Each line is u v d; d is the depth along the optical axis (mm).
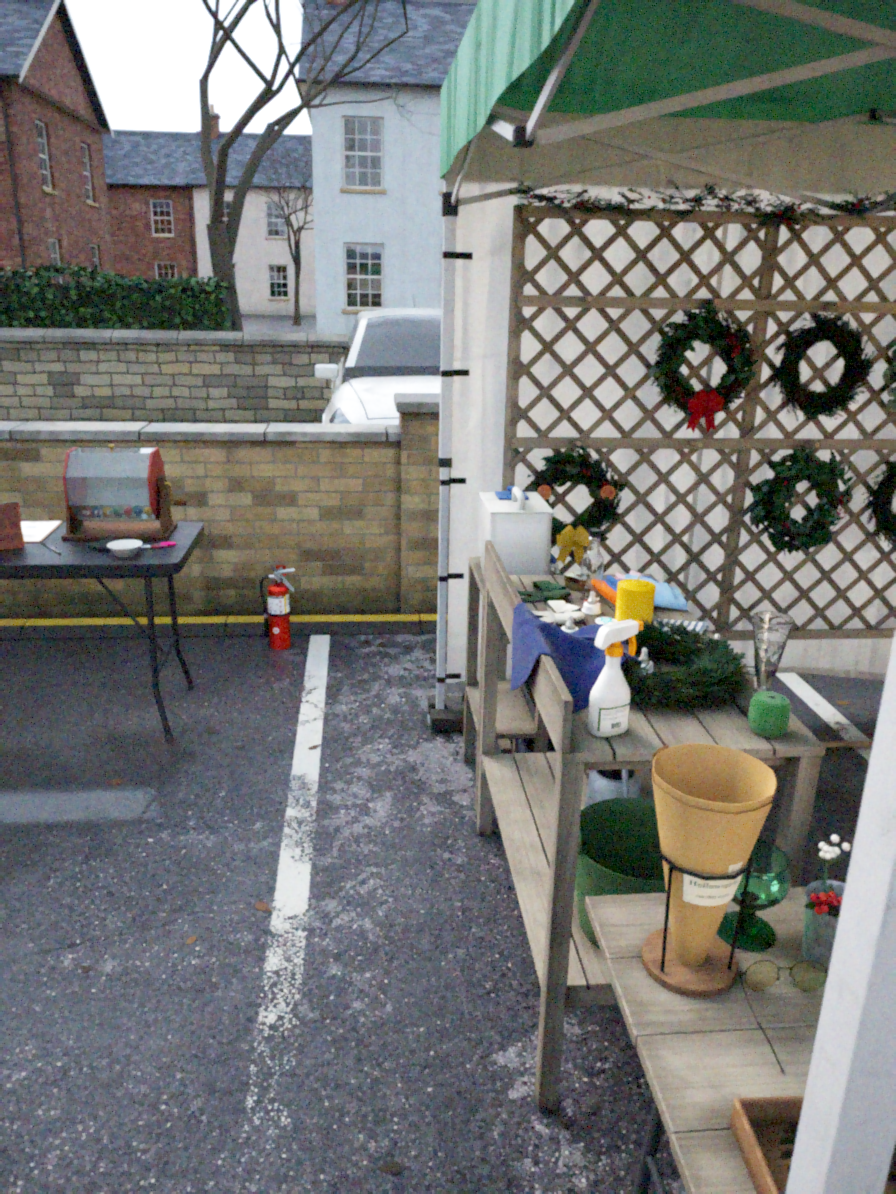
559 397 3380
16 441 4420
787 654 3838
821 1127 588
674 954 1366
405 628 4685
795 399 3278
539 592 2557
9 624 4556
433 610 4842
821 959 1352
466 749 3397
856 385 3253
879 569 3731
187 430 4473
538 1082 1966
